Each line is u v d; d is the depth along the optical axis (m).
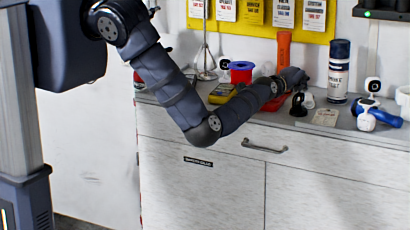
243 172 2.120
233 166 2.131
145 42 1.560
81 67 1.639
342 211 1.993
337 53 2.074
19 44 1.564
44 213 1.716
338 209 1.997
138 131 2.274
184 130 1.640
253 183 2.115
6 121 1.613
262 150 2.008
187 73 2.457
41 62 1.635
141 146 2.289
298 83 2.061
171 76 1.587
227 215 2.206
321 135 1.954
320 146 1.959
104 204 2.978
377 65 2.173
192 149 2.188
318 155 1.972
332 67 2.098
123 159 2.837
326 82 2.278
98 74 1.719
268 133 2.030
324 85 2.285
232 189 2.162
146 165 2.306
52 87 1.638
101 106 2.801
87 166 2.953
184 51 2.514
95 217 3.032
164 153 2.250
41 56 1.628
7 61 1.556
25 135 1.633
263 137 2.043
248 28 2.341
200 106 1.619
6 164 1.668
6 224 1.719
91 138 2.887
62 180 3.058
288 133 1.997
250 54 2.384
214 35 2.430
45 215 1.721
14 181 1.640
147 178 2.323
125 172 2.855
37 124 1.657
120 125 2.784
